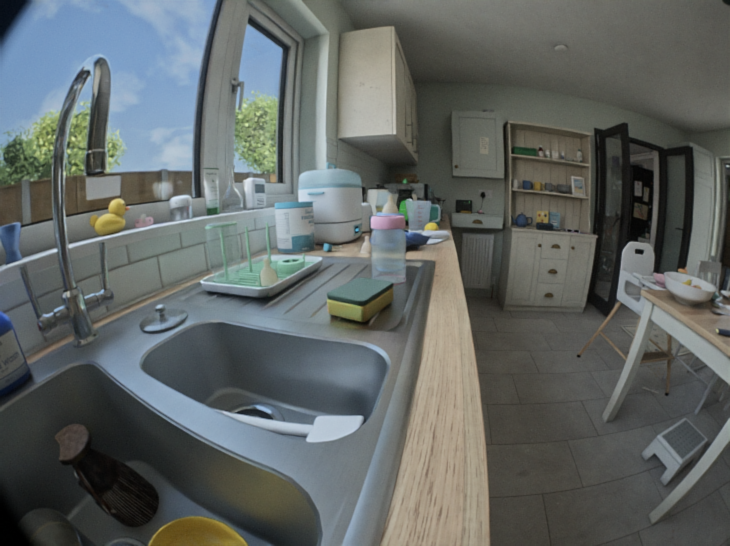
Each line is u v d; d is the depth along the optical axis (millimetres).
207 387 338
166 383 264
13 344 91
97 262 304
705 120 1214
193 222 552
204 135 685
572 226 2523
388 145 1656
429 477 137
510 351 1851
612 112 2058
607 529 446
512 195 2596
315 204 907
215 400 337
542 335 2034
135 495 145
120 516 111
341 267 661
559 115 2258
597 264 2485
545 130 2254
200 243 585
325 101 1206
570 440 964
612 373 1383
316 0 872
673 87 1087
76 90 122
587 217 2309
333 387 327
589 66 1446
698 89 863
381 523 103
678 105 1306
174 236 498
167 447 175
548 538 519
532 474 836
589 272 2263
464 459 148
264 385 354
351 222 970
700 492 309
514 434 1090
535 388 1409
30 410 86
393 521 106
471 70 2086
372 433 174
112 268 341
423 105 2557
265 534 179
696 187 1617
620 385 958
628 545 328
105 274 269
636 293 1317
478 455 150
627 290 1332
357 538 92
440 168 2712
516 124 2236
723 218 1482
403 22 1370
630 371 909
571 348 1782
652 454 640
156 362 255
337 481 131
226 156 805
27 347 143
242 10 629
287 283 497
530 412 1221
